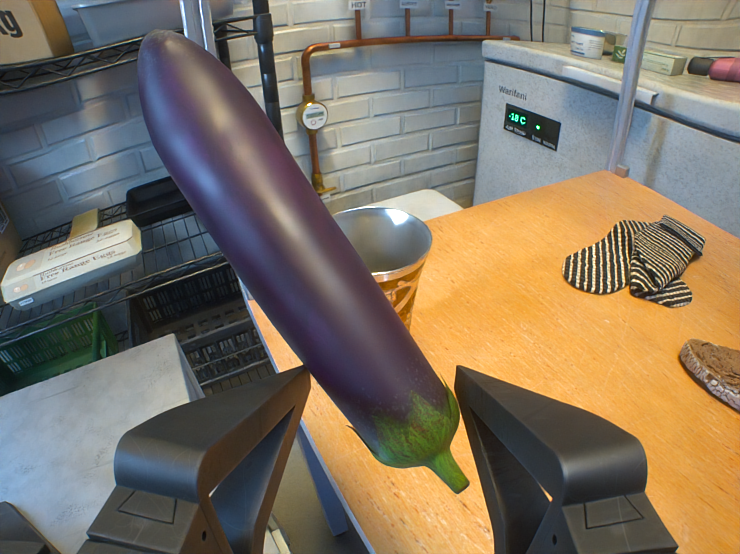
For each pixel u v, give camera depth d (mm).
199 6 240
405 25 1046
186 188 145
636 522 57
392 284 231
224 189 136
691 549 179
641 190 555
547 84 918
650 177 757
